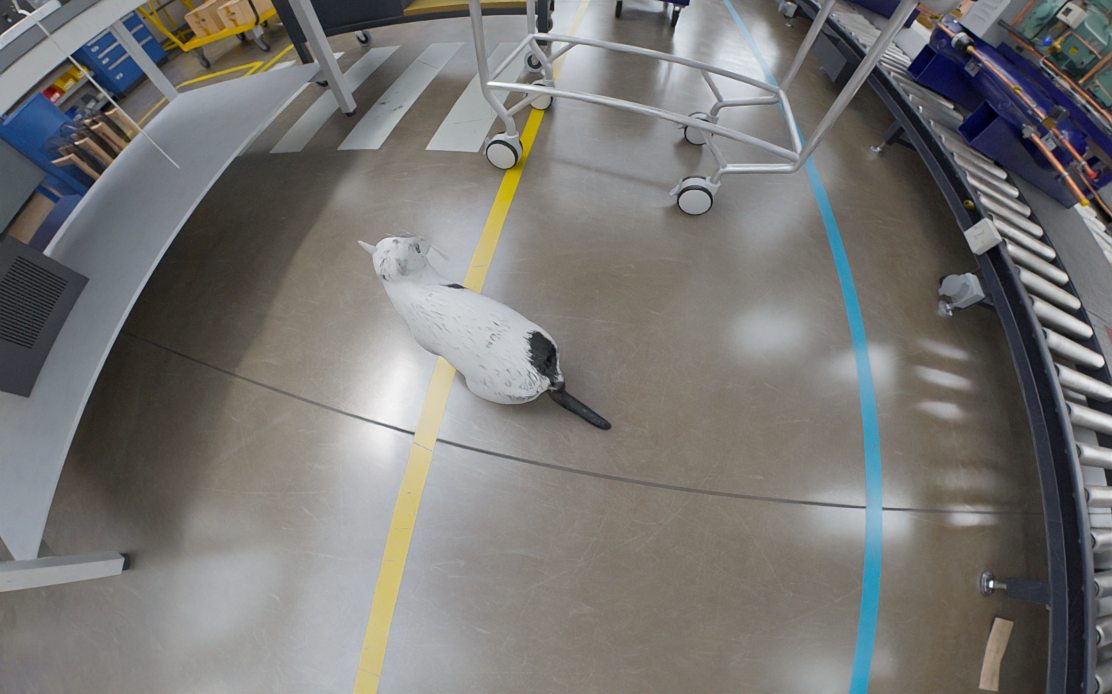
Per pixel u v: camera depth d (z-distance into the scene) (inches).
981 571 18.53
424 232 34.63
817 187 37.84
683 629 20.39
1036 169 25.98
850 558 21.19
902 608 18.74
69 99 59.91
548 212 35.25
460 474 25.44
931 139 31.58
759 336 29.38
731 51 54.82
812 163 39.95
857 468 24.13
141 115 61.26
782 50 57.86
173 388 28.27
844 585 20.37
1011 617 15.87
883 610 18.98
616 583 22.07
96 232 26.92
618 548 23.08
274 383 28.44
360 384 28.34
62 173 30.31
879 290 31.40
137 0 13.06
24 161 24.46
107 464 24.62
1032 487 20.72
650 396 27.52
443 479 25.30
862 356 28.26
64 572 14.41
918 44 51.55
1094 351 17.26
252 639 19.50
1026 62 21.41
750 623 20.11
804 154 23.70
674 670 19.17
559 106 43.66
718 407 26.96
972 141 29.15
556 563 22.80
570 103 43.99
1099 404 16.11
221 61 68.41
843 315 30.14
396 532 23.66
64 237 27.68
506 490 24.96
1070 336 20.35
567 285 31.68
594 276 32.02
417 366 28.90
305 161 41.32
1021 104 22.54
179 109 37.89
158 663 17.35
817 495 23.57
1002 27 22.60
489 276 32.23
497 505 24.53
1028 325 19.50
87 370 19.33
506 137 33.87
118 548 21.24
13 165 23.03
